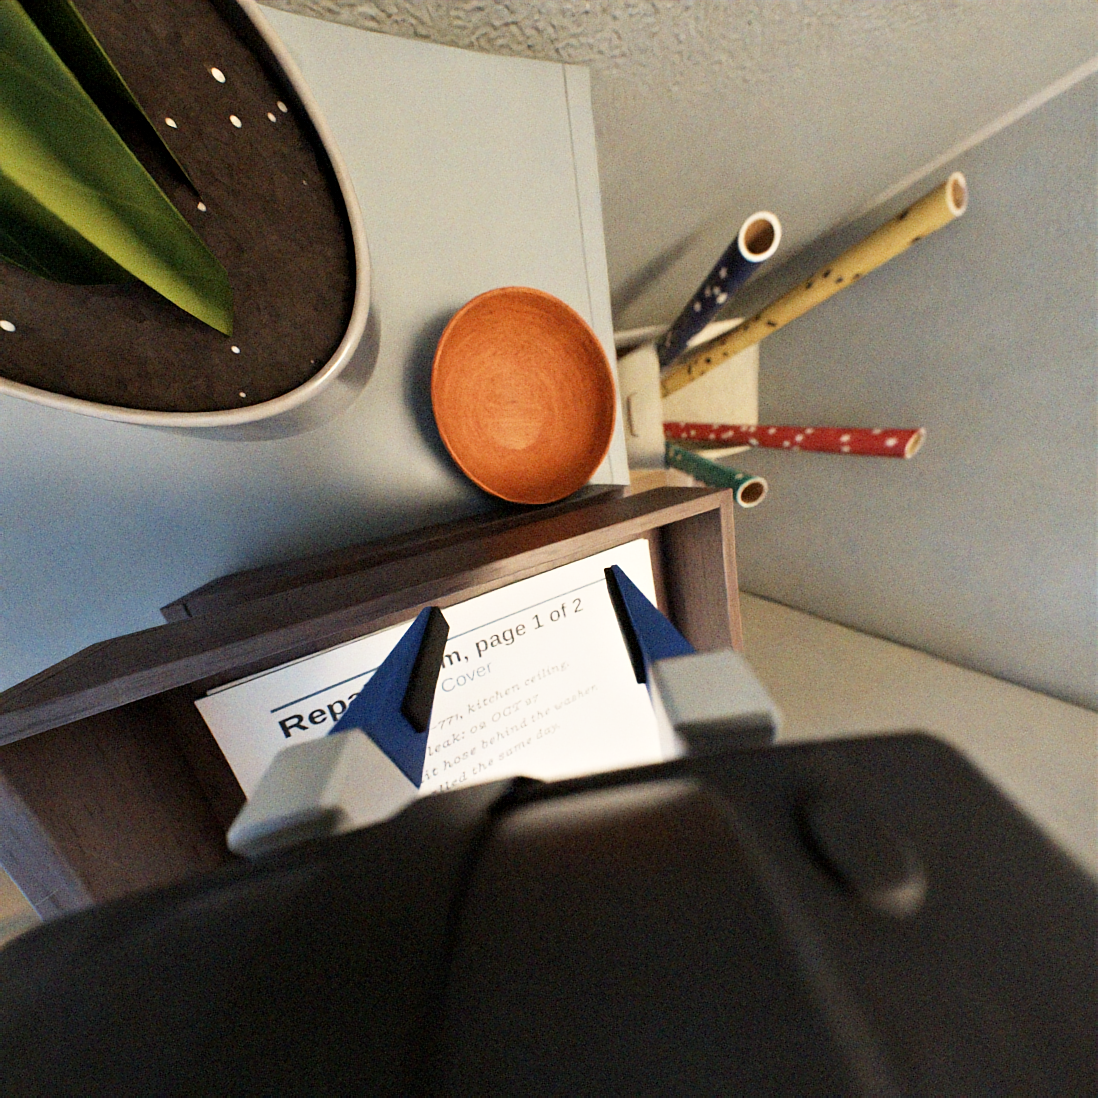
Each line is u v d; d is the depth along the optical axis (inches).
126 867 5.03
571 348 9.54
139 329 4.88
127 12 4.58
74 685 4.34
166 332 4.95
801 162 17.78
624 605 3.18
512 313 8.78
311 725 6.63
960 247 22.51
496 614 7.52
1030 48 15.91
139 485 8.21
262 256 5.12
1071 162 19.57
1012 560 23.80
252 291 5.14
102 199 2.83
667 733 2.16
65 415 7.74
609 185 15.32
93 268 4.43
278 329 5.31
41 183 2.38
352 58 8.32
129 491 8.18
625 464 12.39
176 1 4.72
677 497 7.22
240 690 6.15
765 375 32.82
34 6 3.73
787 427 29.56
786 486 33.65
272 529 9.08
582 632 8.43
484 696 7.78
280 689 6.34
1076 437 20.92
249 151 4.98
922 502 26.22
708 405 36.21
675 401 39.86
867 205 24.53
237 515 8.81
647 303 30.14
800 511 33.20
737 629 7.87
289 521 9.16
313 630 4.82
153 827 5.45
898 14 12.42
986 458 23.43
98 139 2.83
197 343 5.06
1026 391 21.74
